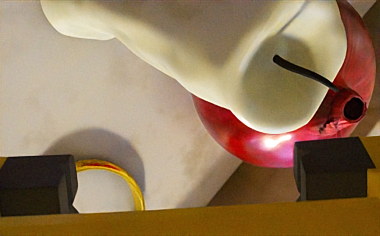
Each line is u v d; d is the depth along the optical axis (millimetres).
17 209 123
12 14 339
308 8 268
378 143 131
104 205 404
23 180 125
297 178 134
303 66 281
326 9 272
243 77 267
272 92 278
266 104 275
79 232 82
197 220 84
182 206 434
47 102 365
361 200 88
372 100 457
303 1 265
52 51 356
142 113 396
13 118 358
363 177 122
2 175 127
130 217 86
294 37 277
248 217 83
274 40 274
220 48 263
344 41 279
